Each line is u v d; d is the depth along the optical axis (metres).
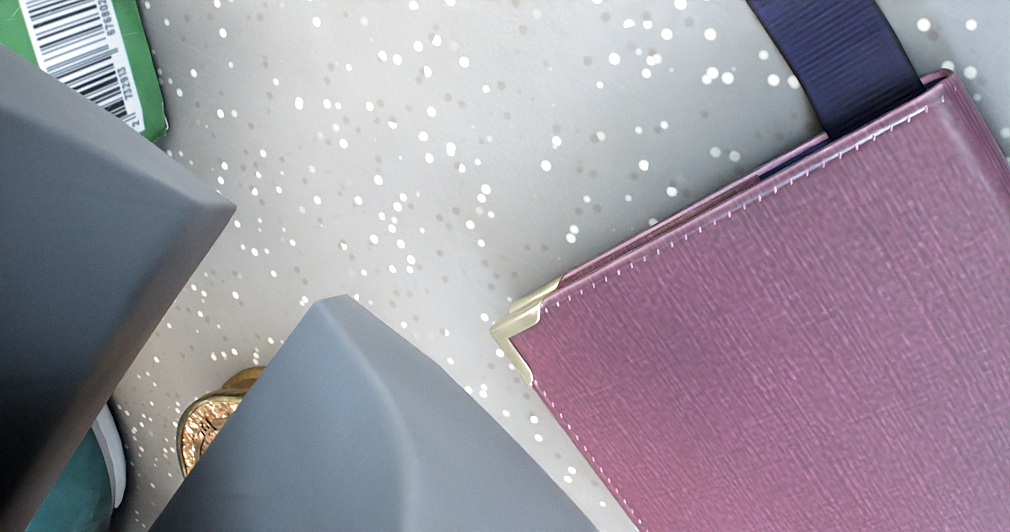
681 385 0.172
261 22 0.192
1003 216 0.133
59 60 0.185
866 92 0.143
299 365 0.056
